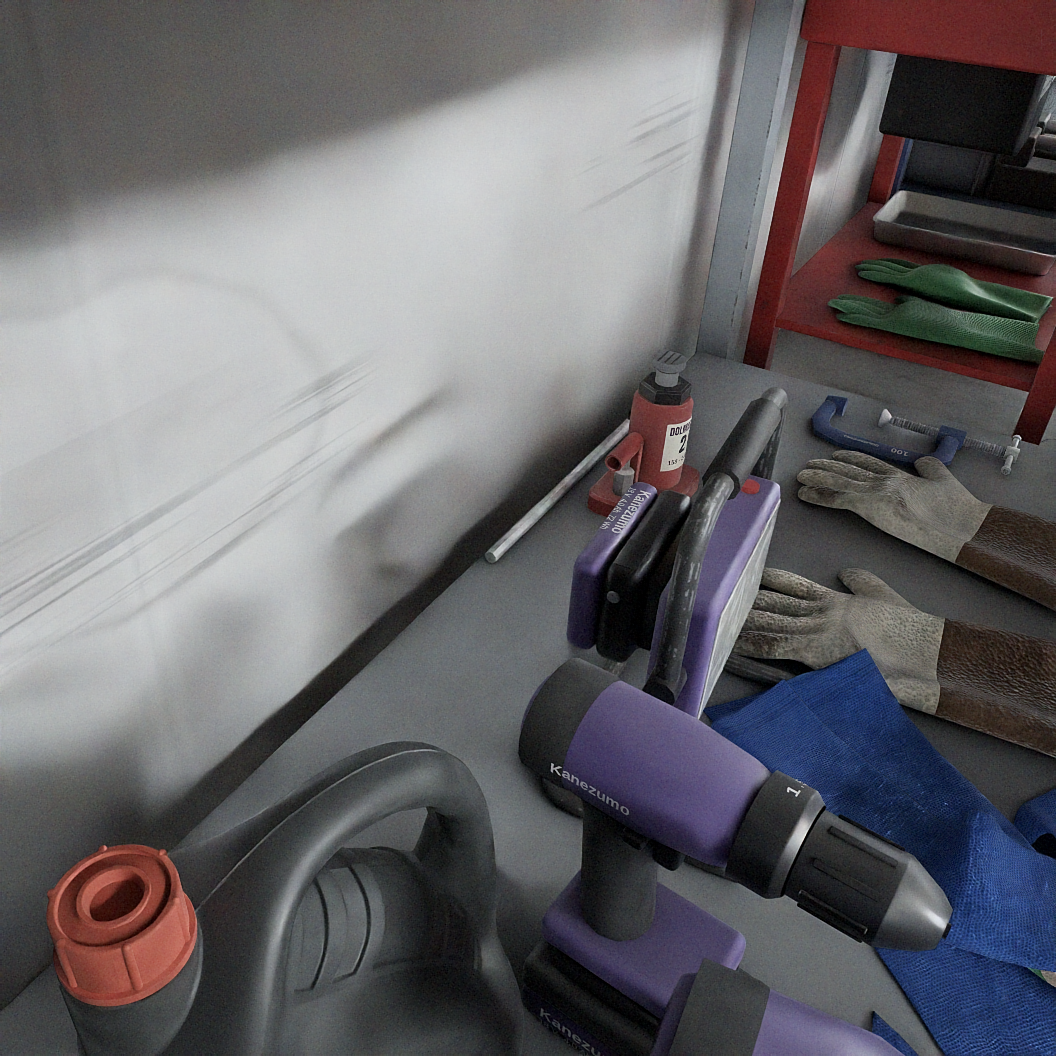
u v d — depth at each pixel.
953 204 1.852
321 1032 0.389
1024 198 2.099
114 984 0.330
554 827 0.700
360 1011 0.403
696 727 0.463
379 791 0.395
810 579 0.955
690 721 0.466
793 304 1.489
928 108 1.569
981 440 1.203
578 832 0.698
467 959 0.477
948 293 1.511
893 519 1.006
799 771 0.744
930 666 0.847
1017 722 0.777
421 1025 0.417
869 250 1.711
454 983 0.454
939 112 1.564
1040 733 0.770
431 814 0.463
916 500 1.037
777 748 0.763
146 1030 0.348
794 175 1.332
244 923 0.365
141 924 0.330
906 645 0.861
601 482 1.036
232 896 0.370
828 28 1.216
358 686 0.803
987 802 0.724
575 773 0.468
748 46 1.150
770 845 0.425
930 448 1.180
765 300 1.437
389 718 0.777
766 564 0.971
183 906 0.346
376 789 0.395
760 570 0.728
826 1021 0.354
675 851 0.487
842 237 1.761
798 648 0.832
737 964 0.537
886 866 0.414
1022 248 1.761
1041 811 0.722
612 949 0.529
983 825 0.661
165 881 0.344
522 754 0.486
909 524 0.998
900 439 1.194
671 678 0.599
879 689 0.797
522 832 0.695
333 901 0.403
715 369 1.325
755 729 0.778
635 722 0.462
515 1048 0.489
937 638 0.864
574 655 0.848
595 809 0.488
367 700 0.791
